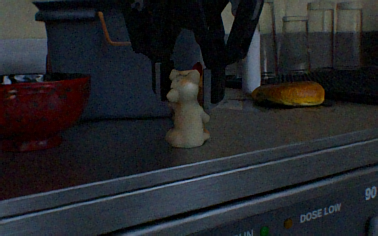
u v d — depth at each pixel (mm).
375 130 516
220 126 540
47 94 410
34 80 513
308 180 469
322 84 823
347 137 492
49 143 448
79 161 402
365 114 596
